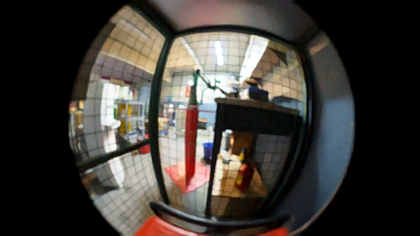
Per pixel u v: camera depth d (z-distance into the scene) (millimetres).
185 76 3789
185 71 3728
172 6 123
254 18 184
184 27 294
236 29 280
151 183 655
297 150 296
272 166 562
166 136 2317
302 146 275
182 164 1158
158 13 139
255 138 1132
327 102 129
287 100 477
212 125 3769
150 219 83
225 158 1043
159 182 404
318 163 146
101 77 1515
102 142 302
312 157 198
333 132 93
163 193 422
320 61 104
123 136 1227
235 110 438
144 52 1753
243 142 1216
